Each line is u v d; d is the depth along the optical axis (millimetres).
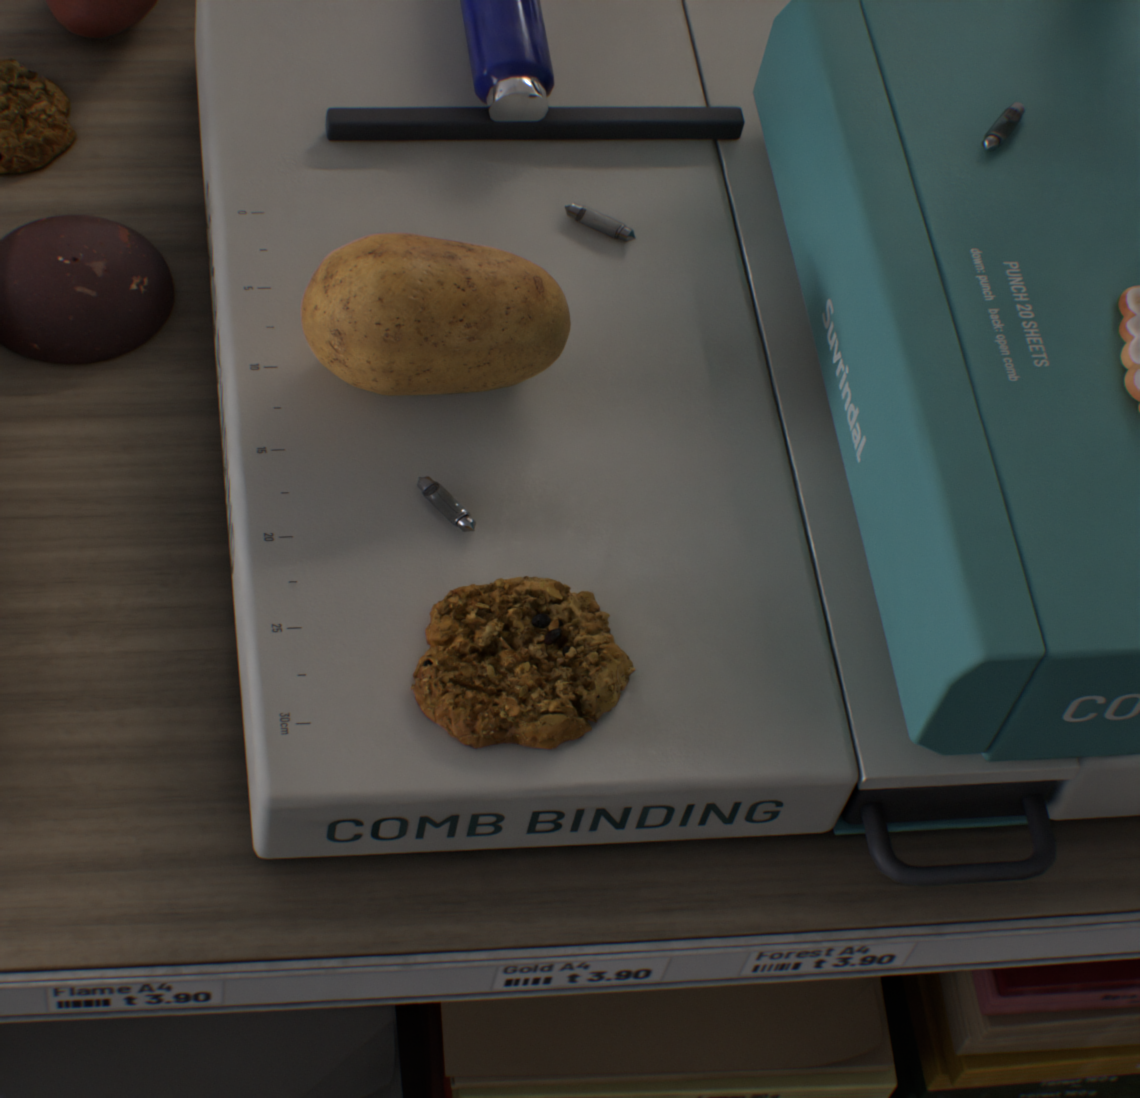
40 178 1234
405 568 1054
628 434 1107
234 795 1054
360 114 1179
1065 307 1059
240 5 1231
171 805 1048
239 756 1065
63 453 1142
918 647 998
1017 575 978
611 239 1170
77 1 1251
